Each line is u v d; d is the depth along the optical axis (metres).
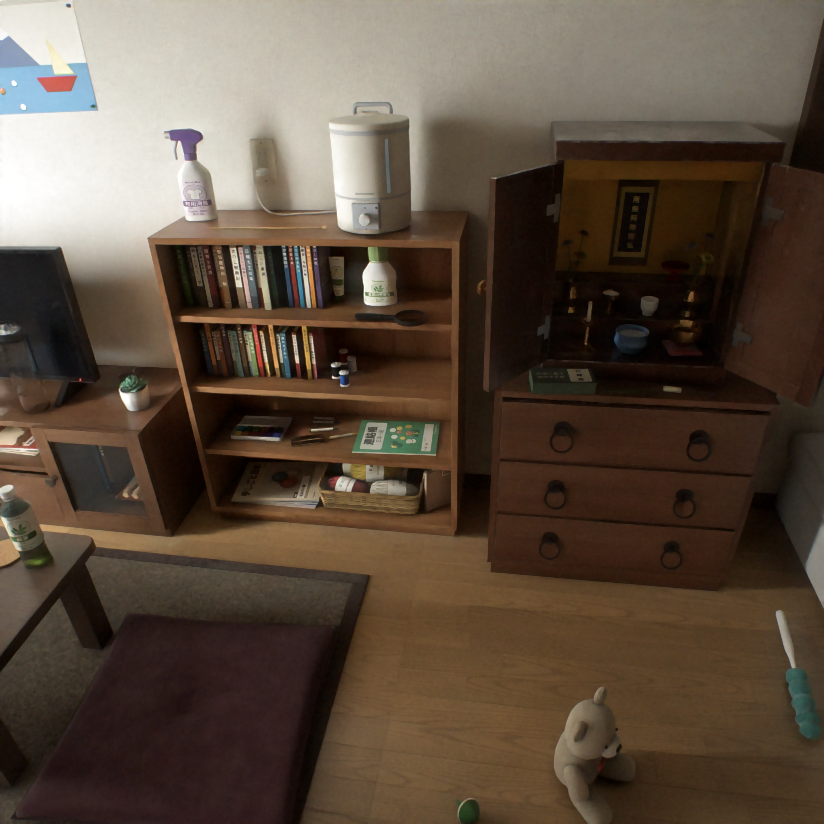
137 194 1.890
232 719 1.437
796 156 1.532
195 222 1.752
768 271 1.358
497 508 1.753
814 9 1.405
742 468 1.568
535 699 1.541
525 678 1.592
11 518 1.413
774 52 1.460
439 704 1.539
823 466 1.734
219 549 2.023
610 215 1.669
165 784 1.312
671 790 1.342
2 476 2.022
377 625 1.749
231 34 1.626
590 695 1.544
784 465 2.014
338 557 1.978
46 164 1.885
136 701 1.481
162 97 1.734
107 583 1.899
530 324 1.484
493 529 1.804
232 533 2.086
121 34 1.665
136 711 1.458
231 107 1.720
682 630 1.698
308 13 1.574
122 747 1.385
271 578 1.900
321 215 1.766
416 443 1.972
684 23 1.461
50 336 1.933
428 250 1.812
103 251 2.005
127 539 2.075
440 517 2.019
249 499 2.087
